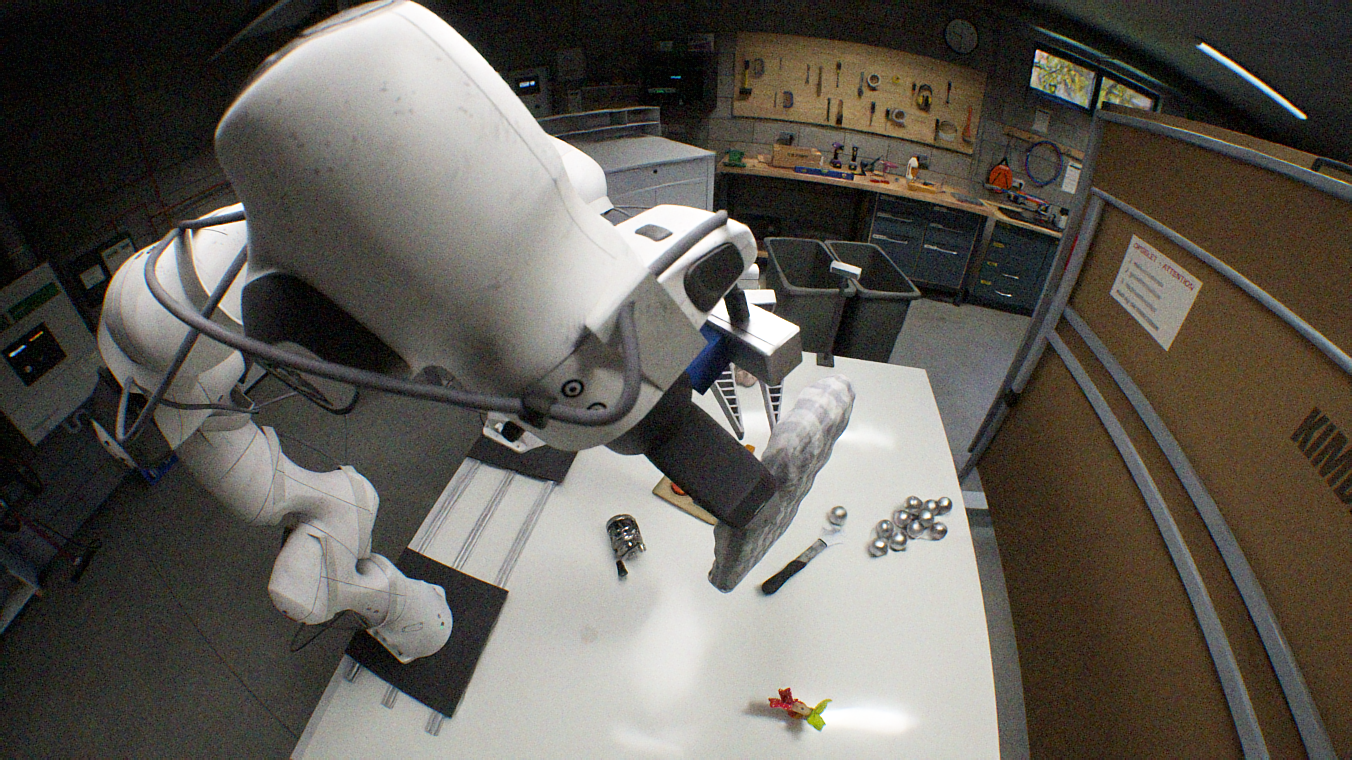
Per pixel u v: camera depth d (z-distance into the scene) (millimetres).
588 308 133
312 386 128
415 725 498
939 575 786
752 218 3618
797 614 746
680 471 198
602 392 149
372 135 72
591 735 545
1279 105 1000
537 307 123
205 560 1121
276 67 53
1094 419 789
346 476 490
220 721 632
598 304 133
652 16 2866
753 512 208
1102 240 774
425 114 79
